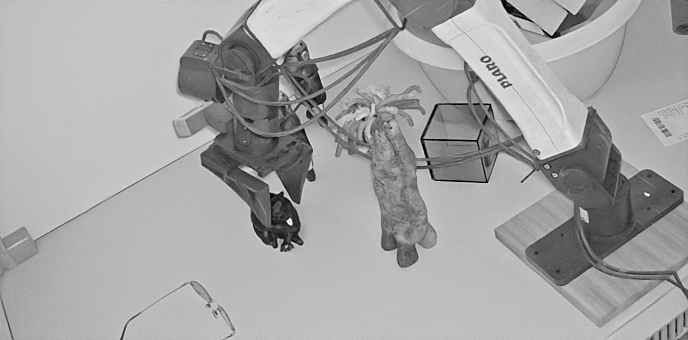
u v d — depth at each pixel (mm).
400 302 1041
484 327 977
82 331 1156
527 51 885
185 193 1328
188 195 1322
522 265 1030
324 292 1089
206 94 1062
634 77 1237
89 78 1268
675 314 915
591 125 925
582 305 939
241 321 1090
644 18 1341
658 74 1227
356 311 1050
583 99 1220
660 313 922
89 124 1302
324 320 1053
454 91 1232
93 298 1202
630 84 1228
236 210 1262
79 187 1343
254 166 1082
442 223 1124
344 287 1086
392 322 1021
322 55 1443
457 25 853
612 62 1206
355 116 1245
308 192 1248
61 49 1227
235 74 996
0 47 1182
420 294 1042
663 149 1109
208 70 1048
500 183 1149
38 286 1256
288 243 1165
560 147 911
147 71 1308
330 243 1154
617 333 920
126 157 1358
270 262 1159
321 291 1092
